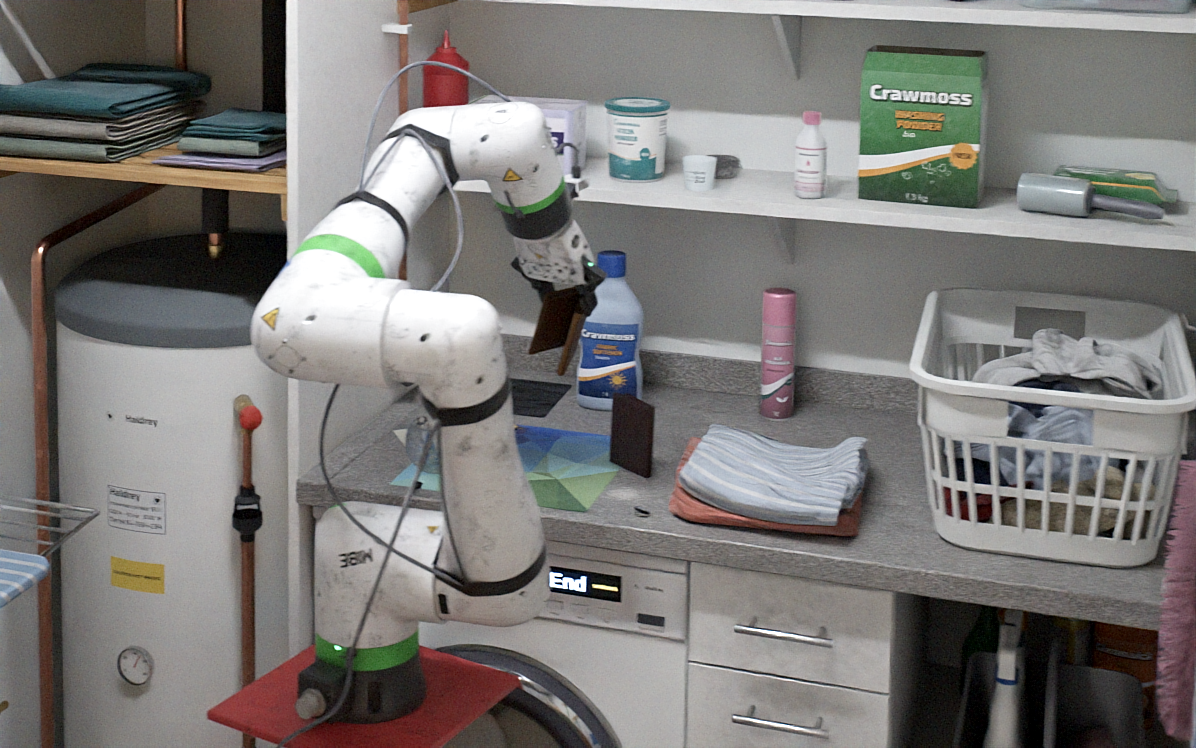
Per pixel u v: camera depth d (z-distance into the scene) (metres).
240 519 2.754
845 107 2.911
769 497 2.382
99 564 2.811
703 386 3.025
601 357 2.902
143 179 2.660
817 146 2.720
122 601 2.793
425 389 1.954
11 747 3.010
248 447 2.715
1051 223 2.583
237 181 2.609
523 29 3.079
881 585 2.321
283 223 3.270
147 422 2.744
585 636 2.526
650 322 3.059
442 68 2.871
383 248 2.089
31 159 2.740
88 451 2.805
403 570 2.146
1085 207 2.607
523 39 3.080
